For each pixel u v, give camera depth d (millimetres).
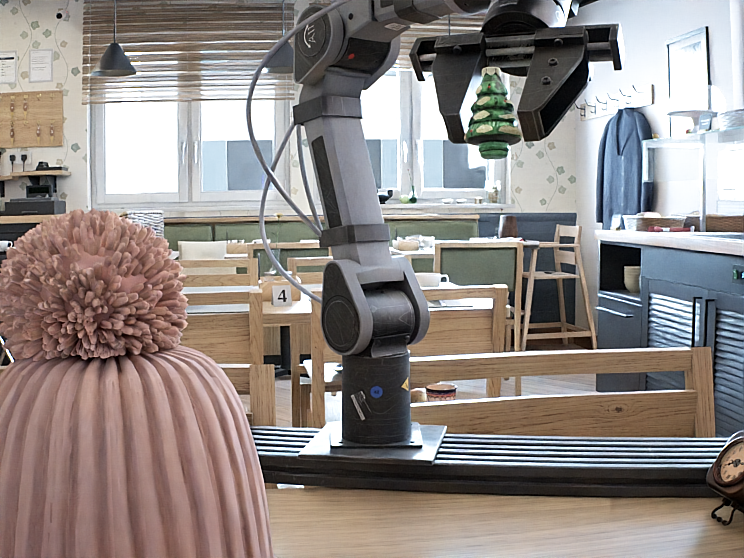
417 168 6139
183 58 5708
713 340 3039
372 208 869
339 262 831
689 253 3213
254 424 1030
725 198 4120
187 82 5901
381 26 814
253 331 1992
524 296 6230
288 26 5952
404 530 717
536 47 568
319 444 856
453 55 592
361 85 889
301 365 3146
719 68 4106
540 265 6224
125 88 5659
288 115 6012
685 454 805
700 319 3137
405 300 857
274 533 711
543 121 547
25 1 5586
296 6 5832
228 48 5730
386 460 807
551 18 586
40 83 5658
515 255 4491
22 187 5710
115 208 5919
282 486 3141
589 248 5985
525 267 6211
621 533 690
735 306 2882
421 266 6004
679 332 3325
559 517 736
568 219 6206
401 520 741
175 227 5804
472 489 805
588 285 6021
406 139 6110
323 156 865
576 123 6139
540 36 564
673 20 4556
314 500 795
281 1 5816
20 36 5606
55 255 408
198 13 5708
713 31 4132
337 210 855
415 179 6145
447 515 751
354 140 876
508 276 4518
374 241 859
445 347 2046
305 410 2803
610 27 558
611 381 3994
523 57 594
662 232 3773
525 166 6141
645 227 3816
